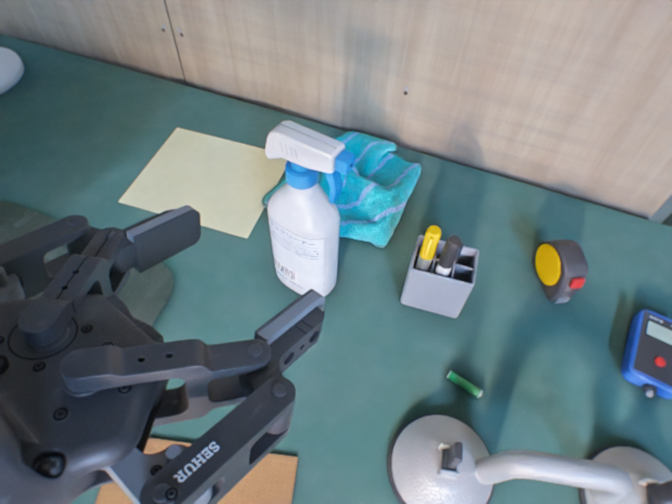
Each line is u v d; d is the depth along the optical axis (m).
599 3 0.549
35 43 0.992
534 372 0.575
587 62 0.605
